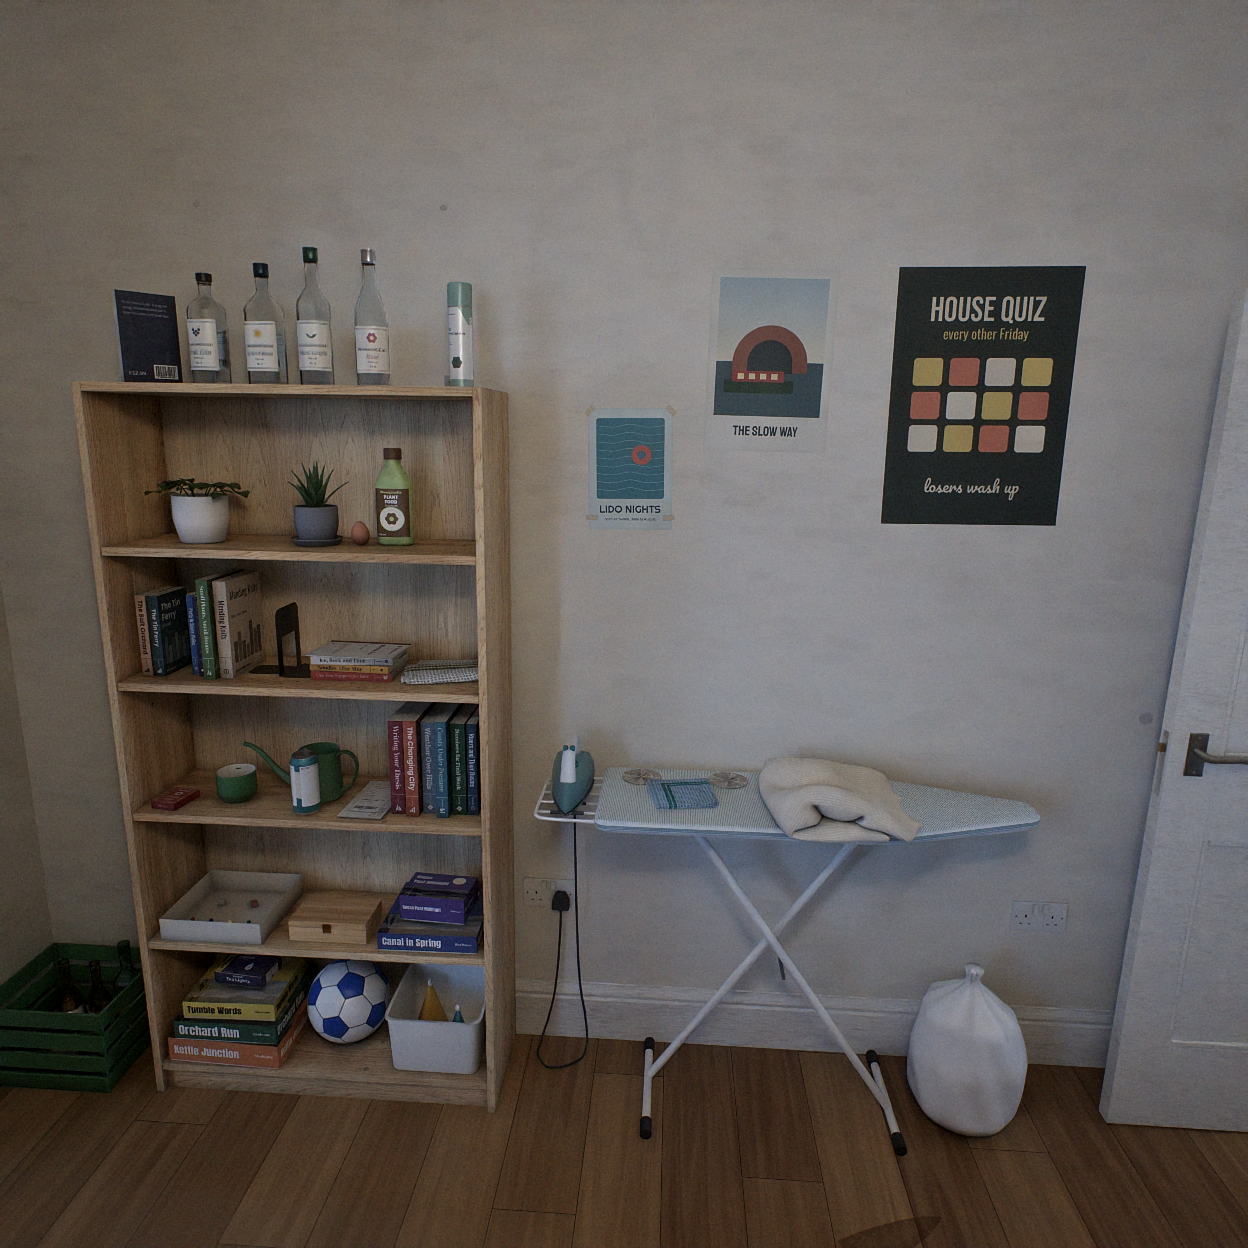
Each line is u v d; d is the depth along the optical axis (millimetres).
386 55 1992
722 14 1930
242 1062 2264
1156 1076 2190
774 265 2039
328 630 2283
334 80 2011
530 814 2394
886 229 2006
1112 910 2346
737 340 2080
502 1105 2264
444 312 2111
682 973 2474
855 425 2108
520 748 2353
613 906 2441
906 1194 2019
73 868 2527
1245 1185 2058
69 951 2522
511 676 2281
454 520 2196
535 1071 2386
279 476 2200
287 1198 1982
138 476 2101
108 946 2513
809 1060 2444
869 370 2077
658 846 2391
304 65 2008
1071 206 1970
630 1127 2200
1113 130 1931
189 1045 2269
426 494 2186
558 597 2252
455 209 2057
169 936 2199
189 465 2209
